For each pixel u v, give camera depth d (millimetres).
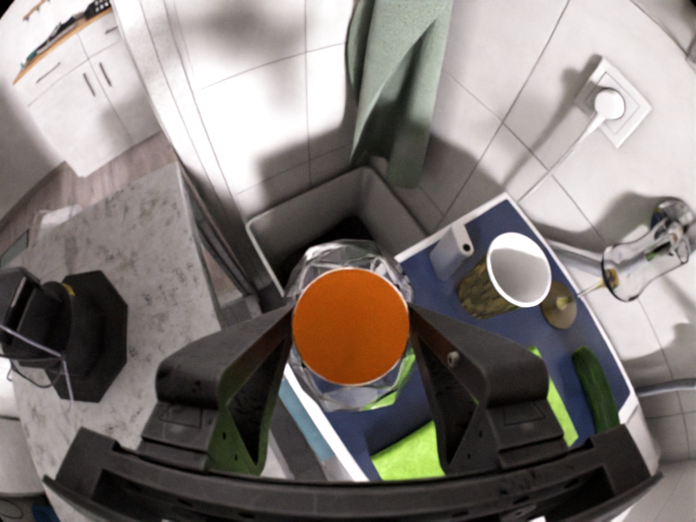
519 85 358
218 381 68
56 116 904
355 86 525
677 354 275
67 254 394
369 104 452
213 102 440
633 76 201
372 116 600
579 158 338
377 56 372
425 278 368
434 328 105
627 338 371
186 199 481
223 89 430
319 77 522
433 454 289
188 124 442
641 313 333
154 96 357
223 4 298
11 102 711
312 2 367
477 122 471
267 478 57
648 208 269
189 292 396
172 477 51
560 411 315
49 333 271
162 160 1425
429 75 412
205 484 51
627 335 370
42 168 1228
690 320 244
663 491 233
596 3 177
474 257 386
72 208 1244
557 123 340
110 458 50
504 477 52
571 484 51
